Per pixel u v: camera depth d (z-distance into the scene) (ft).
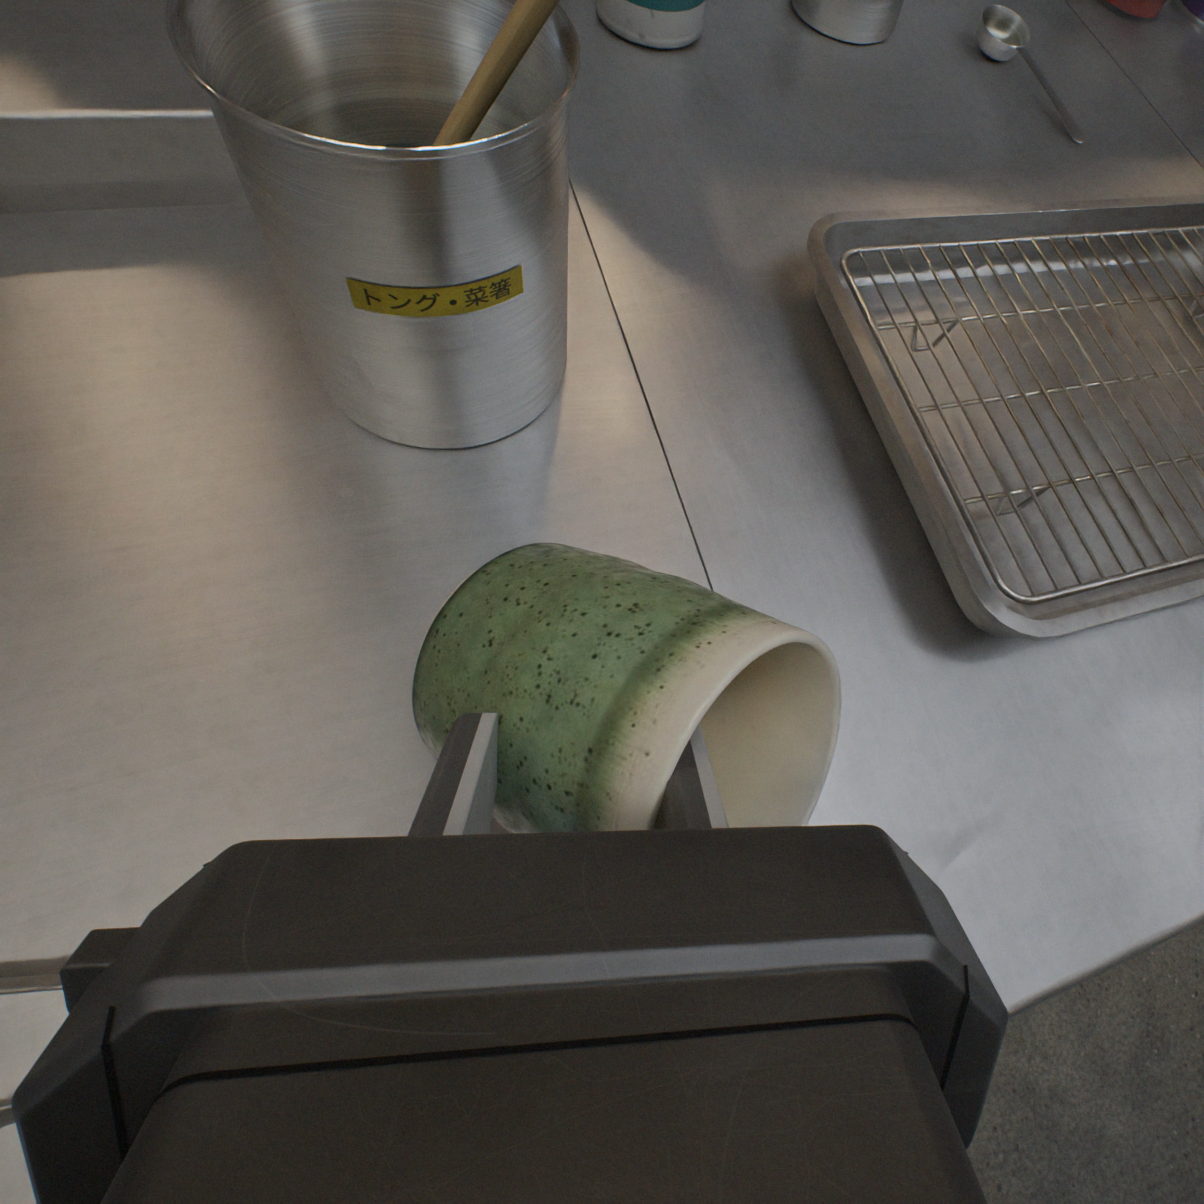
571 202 1.334
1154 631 1.168
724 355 1.244
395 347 0.874
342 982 0.286
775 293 1.335
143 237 1.114
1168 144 1.860
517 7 0.790
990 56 1.852
